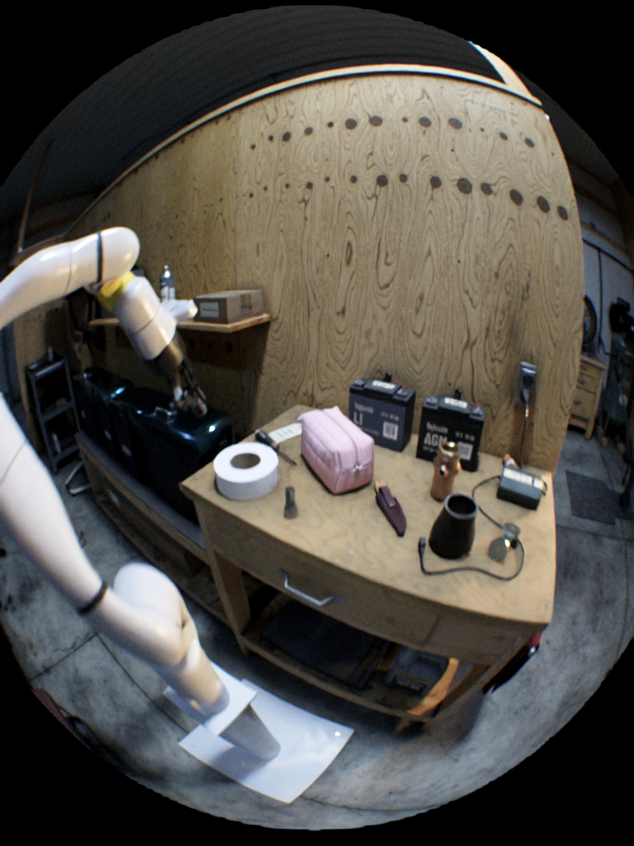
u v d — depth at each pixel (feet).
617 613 2.417
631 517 4.643
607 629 2.302
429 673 2.421
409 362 3.126
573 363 2.163
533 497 2.132
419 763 1.946
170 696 1.296
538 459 2.649
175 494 3.839
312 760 2.253
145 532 5.293
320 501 2.469
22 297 0.697
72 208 12.869
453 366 2.895
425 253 2.653
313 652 3.267
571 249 1.777
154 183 4.092
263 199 3.279
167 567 4.889
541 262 2.045
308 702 3.214
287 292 3.575
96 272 1.032
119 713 2.225
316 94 2.357
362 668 3.028
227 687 1.465
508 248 2.192
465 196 2.211
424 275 2.740
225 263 3.888
